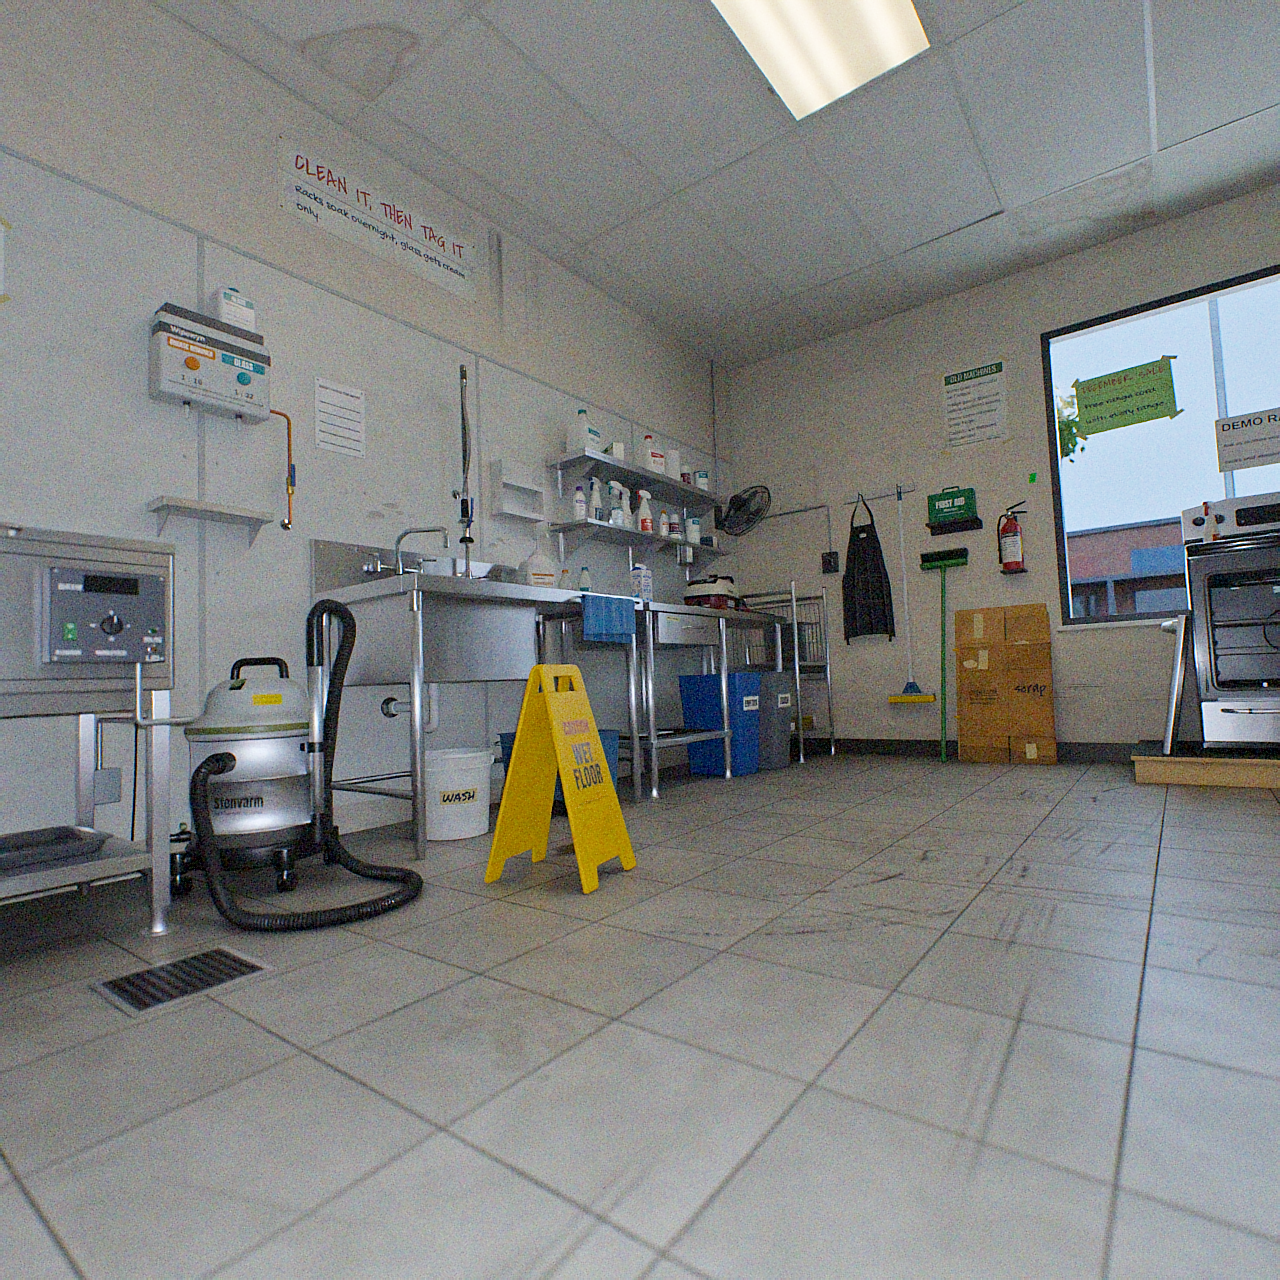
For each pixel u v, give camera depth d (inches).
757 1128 32.87
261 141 103.51
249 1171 31.32
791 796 123.28
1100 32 102.71
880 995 45.90
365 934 61.52
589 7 95.81
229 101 100.25
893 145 123.10
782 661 177.86
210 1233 27.77
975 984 46.94
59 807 79.79
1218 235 142.08
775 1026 42.39
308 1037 43.39
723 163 125.76
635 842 92.70
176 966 55.47
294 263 106.24
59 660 57.58
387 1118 34.80
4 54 80.60
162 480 90.19
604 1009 45.51
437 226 128.08
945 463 172.96
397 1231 27.48
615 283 162.13
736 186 131.74
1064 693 156.60
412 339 121.97
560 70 105.43
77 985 52.89
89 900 75.74
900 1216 27.21
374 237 117.48
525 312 144.59
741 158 124.57
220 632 94.40
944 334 173.76
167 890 64.99
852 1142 31.62
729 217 140.51
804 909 63.40
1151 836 84.75
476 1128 33.73
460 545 127.16
